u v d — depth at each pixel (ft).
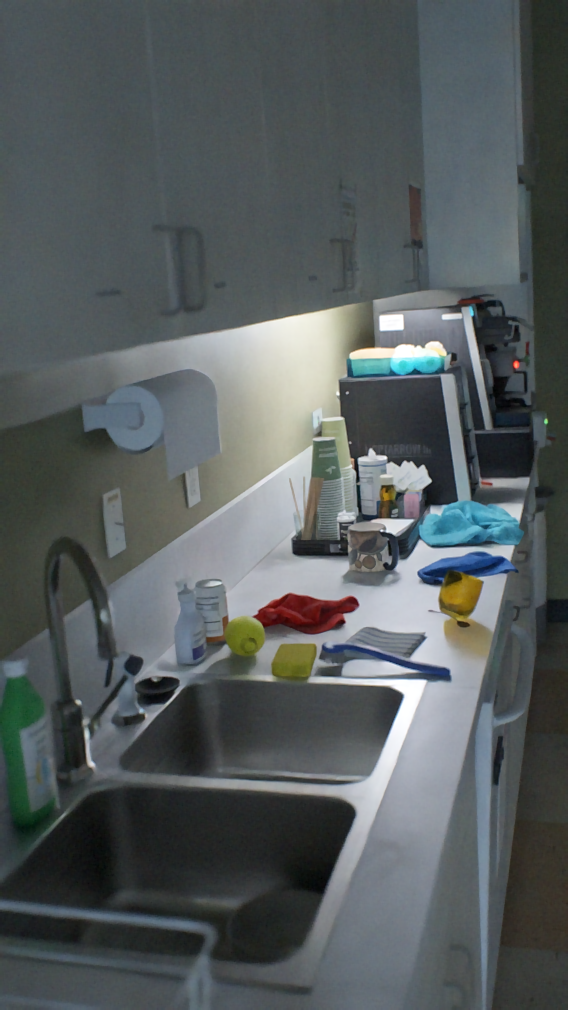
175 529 7.110
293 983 3.441
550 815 10.188
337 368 11.852
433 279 11.857
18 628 5.125
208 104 4.867
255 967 3.537
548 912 8.662
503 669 6.916
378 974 3.470
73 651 5.534
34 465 5.291
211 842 4.888
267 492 8.956
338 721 6.009
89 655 5.712
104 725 5.621
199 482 7.563
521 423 11.382
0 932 4.132
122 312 3.935
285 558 8.774
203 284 4.491
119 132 3.922
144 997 3.439
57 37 3.459
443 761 4.950
